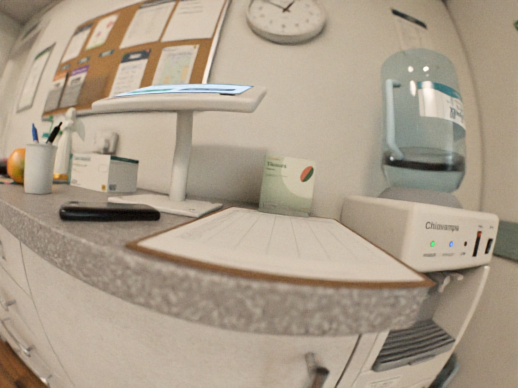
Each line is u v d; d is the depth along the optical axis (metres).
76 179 0.382
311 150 0.601
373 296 0.108
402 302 0.108
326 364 0.152
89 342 0.159
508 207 0.421
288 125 0.601
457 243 0.253
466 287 0.295
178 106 0.248
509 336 0.226
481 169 0.584
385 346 0.305
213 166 0.609
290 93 0.597
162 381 0.157
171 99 0.243
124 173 0.420
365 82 0.590
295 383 0.153
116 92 0.593
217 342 0.153
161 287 0.111
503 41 0.282
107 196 0.325
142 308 0.154
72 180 0.384
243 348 0.152
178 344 0.154
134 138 0.613
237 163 0.607
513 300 0.286
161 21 0.581
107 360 0.159
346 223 0.519
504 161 0.449
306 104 0.597
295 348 0.151
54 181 0.363
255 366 0.153
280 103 0.599
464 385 0.295
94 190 0.371
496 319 0.333
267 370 0.153
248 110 0.248
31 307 0.163
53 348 0.165
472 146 0.583
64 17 0.603
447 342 0.262
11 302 0.152
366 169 0.599
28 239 0.115
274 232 0.232
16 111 0.618
